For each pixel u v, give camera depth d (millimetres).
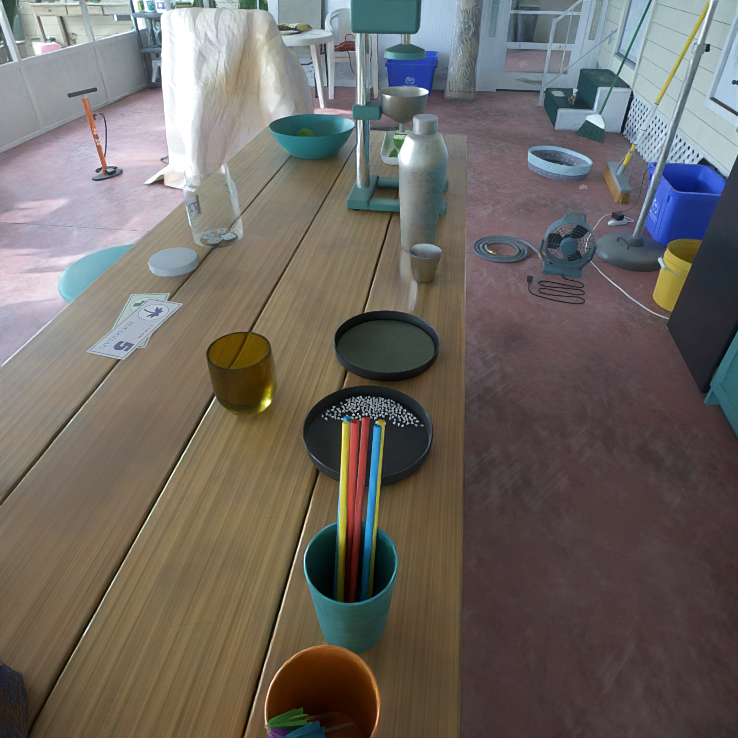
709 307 2019
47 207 3560
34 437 634
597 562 1506
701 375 2033
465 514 1636
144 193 3750
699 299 2103
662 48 4135
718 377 1916
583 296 2649
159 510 553
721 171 3089
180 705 409
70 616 464
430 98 6086
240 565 504
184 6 6129
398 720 402
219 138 3623
